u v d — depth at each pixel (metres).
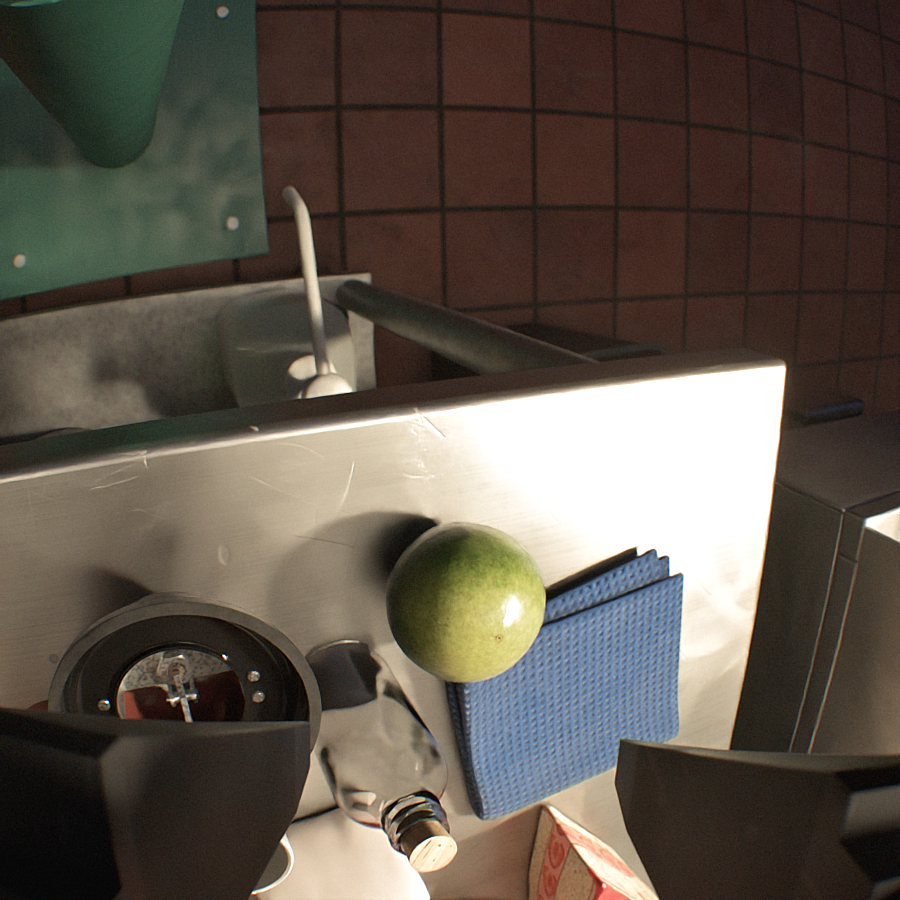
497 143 1.153
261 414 0.269
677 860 0.110
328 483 0.270
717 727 0.410
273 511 0.265
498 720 0.321
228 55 0.937
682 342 1.418
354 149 1.069
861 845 0.068
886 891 0.060
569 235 1.254
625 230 1.295
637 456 0.323
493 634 0.249
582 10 1.131
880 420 0.631
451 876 0.362
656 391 0.317
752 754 0.105
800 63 1.339
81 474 0.232
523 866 0.382
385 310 0.715
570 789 0.374
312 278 0.583
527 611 0.256
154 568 0.252
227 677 0.254
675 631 0.349
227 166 0.992
